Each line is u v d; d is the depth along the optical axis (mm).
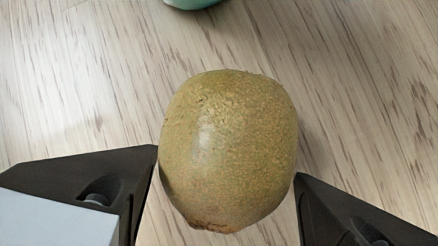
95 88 151
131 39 155
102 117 148
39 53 156
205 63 151
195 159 101
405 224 94
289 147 107
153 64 152
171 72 151
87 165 91
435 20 152
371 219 93
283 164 105
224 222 107
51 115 150
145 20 156
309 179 124
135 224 94
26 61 155
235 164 99
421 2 154
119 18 157
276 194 105
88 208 67
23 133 149
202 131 102
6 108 151
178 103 112
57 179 77
